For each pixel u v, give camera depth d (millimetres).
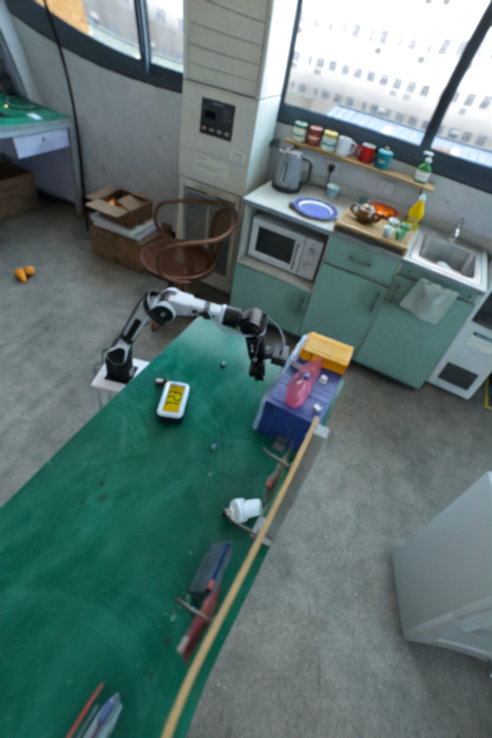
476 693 1487
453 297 1973
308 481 1976
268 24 1851
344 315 2371
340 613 1566
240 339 1495
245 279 2534
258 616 1513
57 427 1950
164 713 726
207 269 2396
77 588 833
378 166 2216
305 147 2310
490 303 2249
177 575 890
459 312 2048
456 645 1482
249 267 2737
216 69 2062
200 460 1108
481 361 2366
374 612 1588
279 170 2292
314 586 1629
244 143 2246
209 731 1276
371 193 2418
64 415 2005
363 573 1698
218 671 1366
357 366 2646
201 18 1967
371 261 2100
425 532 1538
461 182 2157
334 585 1643
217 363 1385
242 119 2165
